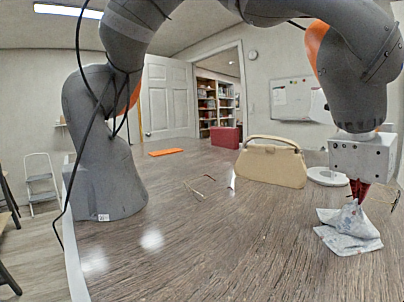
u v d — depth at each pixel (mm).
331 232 228
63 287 658
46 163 1830
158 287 185
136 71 377
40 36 1362
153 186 584
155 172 740
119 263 230
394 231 149
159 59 2078
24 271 664
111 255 248
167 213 405
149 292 175
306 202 367
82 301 142
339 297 103
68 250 243
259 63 1597
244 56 1726
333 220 235
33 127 1695
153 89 2069
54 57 1781
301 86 1281
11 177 1483
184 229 335
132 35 285
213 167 768
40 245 985
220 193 501
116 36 278
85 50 2067
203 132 3856
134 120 2734
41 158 1782
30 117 1658
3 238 898
